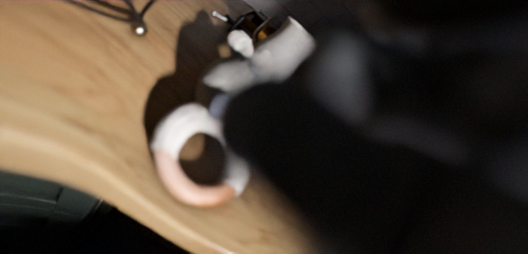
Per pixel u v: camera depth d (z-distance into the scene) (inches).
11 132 3.08
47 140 3.19
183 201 4.58
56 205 10.13
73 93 3.79
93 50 4.63
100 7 5.61
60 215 11.13
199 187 4.58
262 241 5.60
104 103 4.14
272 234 6.06
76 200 9.45
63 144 3.26
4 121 3.10
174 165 4.31
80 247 20.41
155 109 5.36
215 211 5.11
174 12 8.86
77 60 4.23
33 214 11.19
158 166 4.15
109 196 4.05
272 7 22.20
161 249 25.26
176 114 4.69
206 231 4.54
